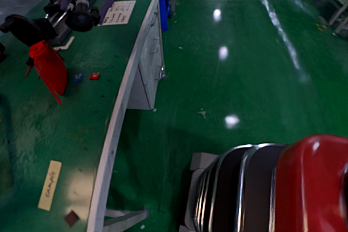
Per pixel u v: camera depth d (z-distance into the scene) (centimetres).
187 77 137.5
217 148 108.7
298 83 142.0
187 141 110.2
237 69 145.3
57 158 23.9
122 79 32.6
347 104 134.1
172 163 102.6
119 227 43.3
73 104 29.1
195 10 194.2
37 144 24.8
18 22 28.6
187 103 124.9
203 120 118.5
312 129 118.7
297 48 169.6
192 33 168.6
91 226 19.7
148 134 111.4
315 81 145.4
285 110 126.2
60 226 19.1
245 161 38.1
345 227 16.9
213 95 129.7
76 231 19.1
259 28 182.7
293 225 19.4
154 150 106.2
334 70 157.2
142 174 98.4
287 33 183.5
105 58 35.3
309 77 147.4
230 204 37.0
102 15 27.4
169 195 93.2
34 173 22.3
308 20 210.5
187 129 114.5
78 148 25.1
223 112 122.5
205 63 146.8
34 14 47.0
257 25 185.9
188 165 102.5
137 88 77.8
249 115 122.3
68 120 27.4
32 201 20.3
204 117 119.5
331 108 130.3
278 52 162.3
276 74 145.5
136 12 45.4
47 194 21.0
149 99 86.4
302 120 122.4
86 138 26.0
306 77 147.0
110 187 93.3
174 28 171.9
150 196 92.4
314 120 123.0
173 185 96.2
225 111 123.0
